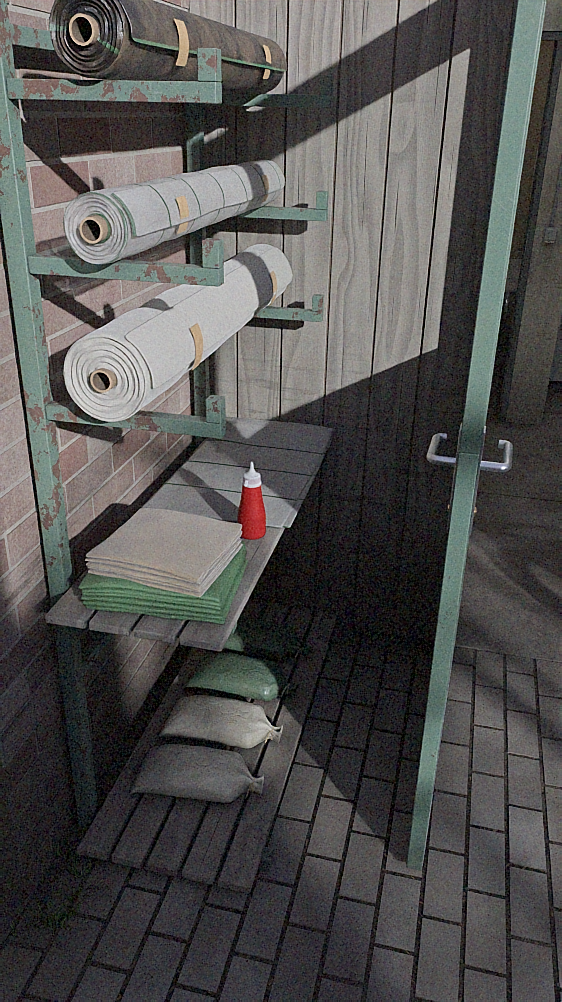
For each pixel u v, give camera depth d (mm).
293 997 1703
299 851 2036
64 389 1763
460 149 2161
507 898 1930
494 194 1290
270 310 2368
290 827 2103
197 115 2180
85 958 1773
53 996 1697
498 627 2938
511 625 2952
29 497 1672
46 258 1431
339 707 2530
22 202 1404
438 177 2210
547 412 5081
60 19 1236
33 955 1777
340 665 2721
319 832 2091
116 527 2124
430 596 2774
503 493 3981
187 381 2535
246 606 2919
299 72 2175
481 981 1742
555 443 4602
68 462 1818
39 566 1748
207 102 1255
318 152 2250
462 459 1494
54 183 1615
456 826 2118
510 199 1287
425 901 1915
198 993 1710
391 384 2486
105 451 2006
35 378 1536
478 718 2496
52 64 1563
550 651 2813
